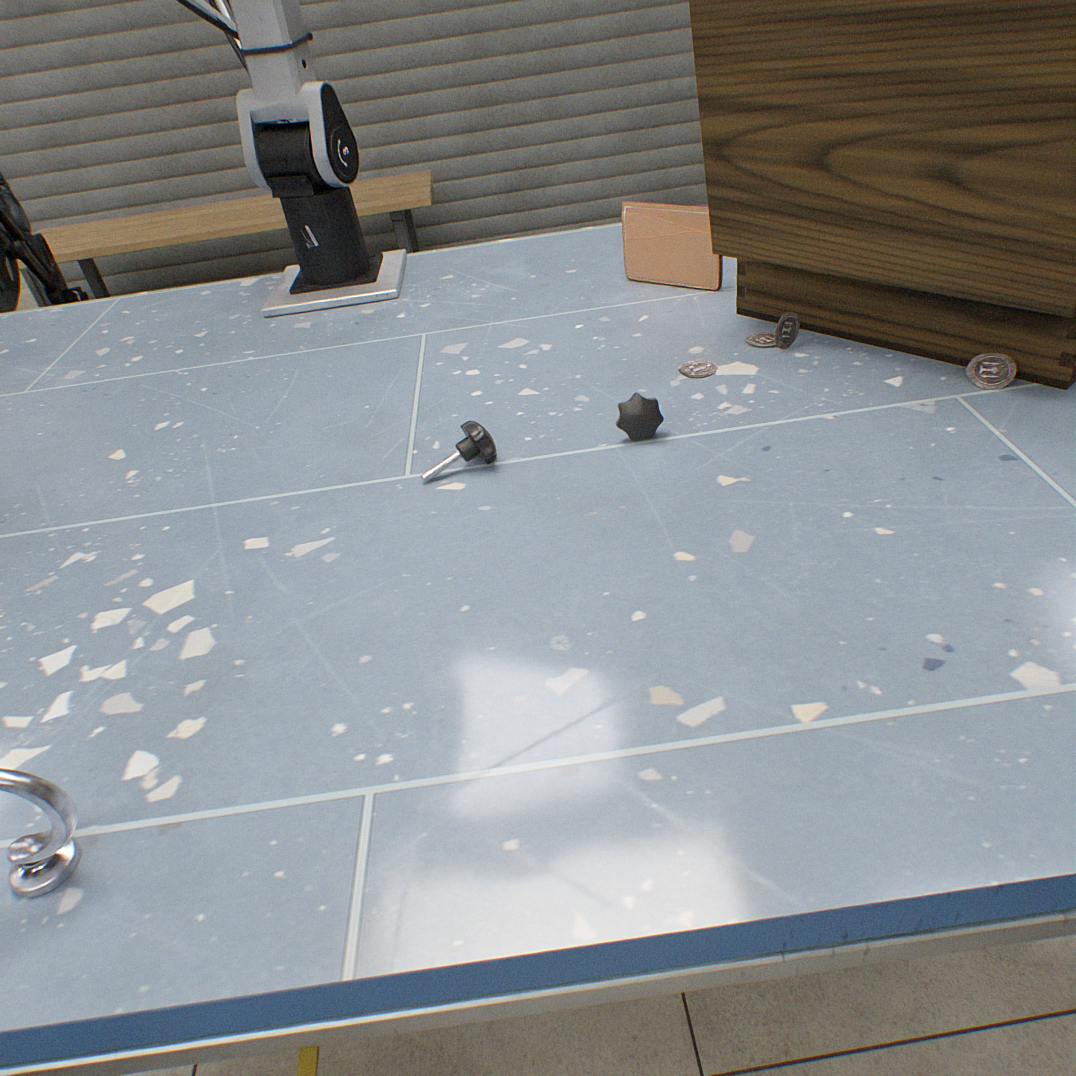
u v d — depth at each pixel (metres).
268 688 0.382
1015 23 0.395
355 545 0.468
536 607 0.406
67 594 0.463
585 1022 0.962
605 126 2.981
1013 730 0.315
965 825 0.285
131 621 0.436
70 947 0.288
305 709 0.368
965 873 0.271
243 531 0.494
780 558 0.414
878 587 0.388
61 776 0.353
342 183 0.771
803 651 0.361
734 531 0.437
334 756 0.344
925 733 0.318
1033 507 0.423
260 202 2.764
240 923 0.288
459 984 0.276
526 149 2.998
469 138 2.952
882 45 0.444
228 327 0.795
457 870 0.294
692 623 0.383
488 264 0.858
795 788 0.305
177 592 0.452
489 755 0.335
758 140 0.534
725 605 0.391
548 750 0.333
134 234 2.603
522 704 0.355
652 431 0.519
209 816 0.327
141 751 0.359
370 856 0.303
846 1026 0.926
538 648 0.382
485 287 0.800
